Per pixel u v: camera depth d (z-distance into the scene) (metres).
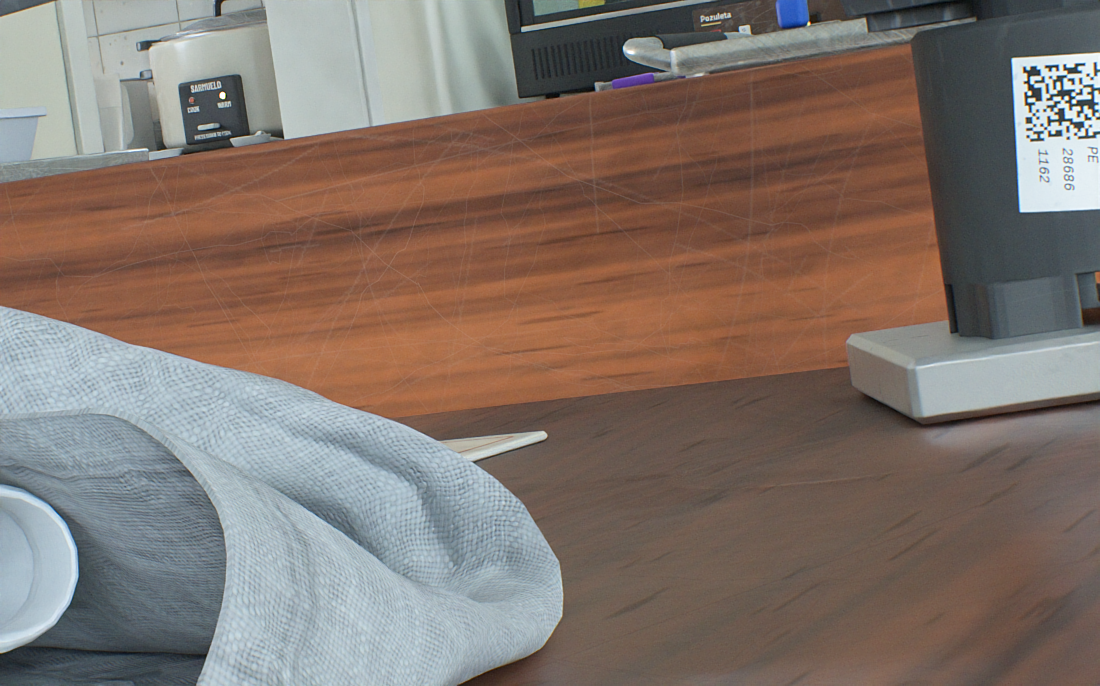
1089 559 0.400
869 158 0.852
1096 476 0.482
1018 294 0.604
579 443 0.659
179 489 0.351
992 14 0.622
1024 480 0.490
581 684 0.362
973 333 0.620
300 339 0.921
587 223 0.885
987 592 0.386
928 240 0.843
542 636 0.383
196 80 6.421
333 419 0.413
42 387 0.413
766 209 0.863
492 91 6.432
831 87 0.858
